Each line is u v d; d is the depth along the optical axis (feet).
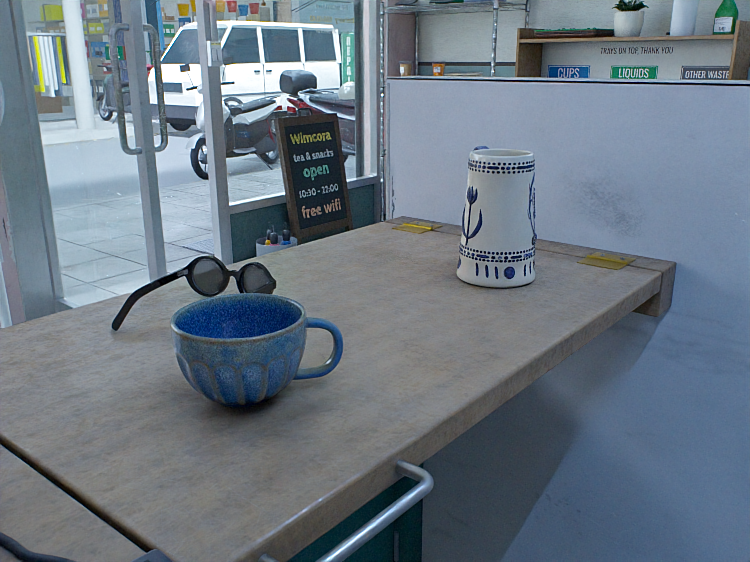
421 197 4.238
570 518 4.092
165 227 17.085
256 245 12.744
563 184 3.635
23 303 9.945
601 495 3.923
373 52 14.963
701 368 3.402
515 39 14.064
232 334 2.157
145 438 1.829
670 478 3.638
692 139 3.187
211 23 11.612
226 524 1.491
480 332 2.512
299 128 13.524
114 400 2.033
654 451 3.659
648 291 3.095
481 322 2.606
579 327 2.564
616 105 3.368
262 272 2.734
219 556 1.396
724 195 3.156
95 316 2.693
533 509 4.248
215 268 2.865
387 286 3.019
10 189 9.680
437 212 4.188
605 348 3.700
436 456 4.658
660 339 3.499
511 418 4.195
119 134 7.739
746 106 3.018
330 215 14.231
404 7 14.264
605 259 3.361
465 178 4.007
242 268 2.795
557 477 4.083
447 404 1.996
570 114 3.524
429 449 1.890
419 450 1.851
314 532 1.569
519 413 4.149
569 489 4.050
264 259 3.433
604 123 3.425
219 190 12.425
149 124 7.875
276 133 13.191
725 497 3.476
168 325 2.597
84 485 1.631
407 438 1.820
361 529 1.524
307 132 13.686
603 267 3.262
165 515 1.522
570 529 4.110
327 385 2.116
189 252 14.738
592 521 4.001
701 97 3.122
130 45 7.608
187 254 14.591
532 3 13.667
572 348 2.539
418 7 13.781
